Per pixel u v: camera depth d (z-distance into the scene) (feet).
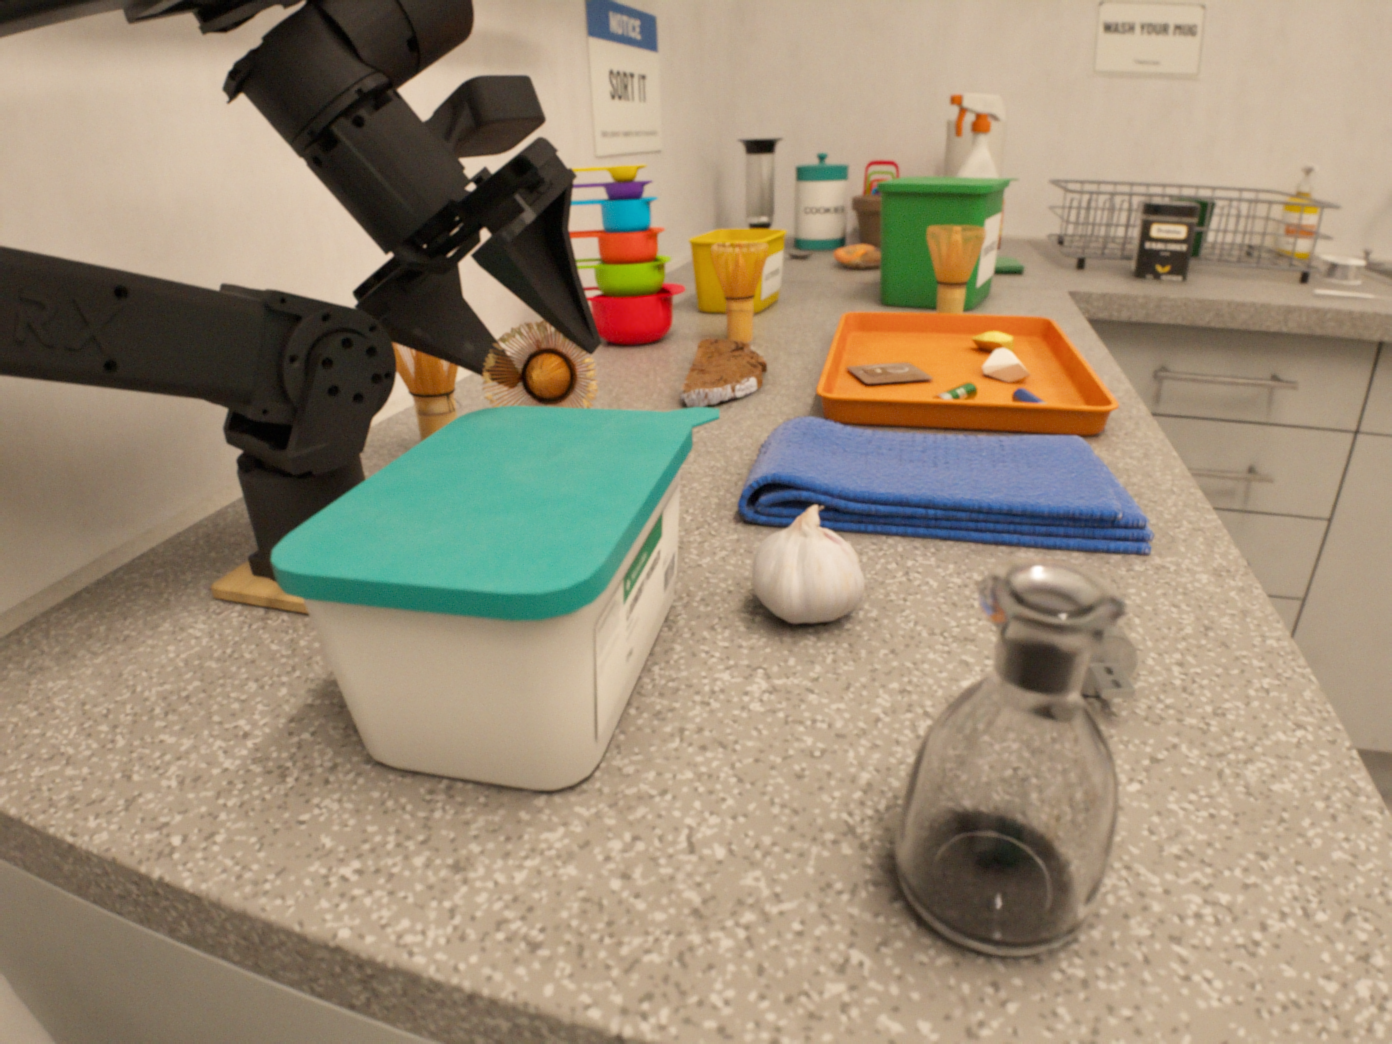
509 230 1.126
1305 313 3.341
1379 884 0.727
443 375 1.841
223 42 1.590
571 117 3.202
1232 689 1.030
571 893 0.798
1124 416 2.026
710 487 1.708
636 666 1.077
